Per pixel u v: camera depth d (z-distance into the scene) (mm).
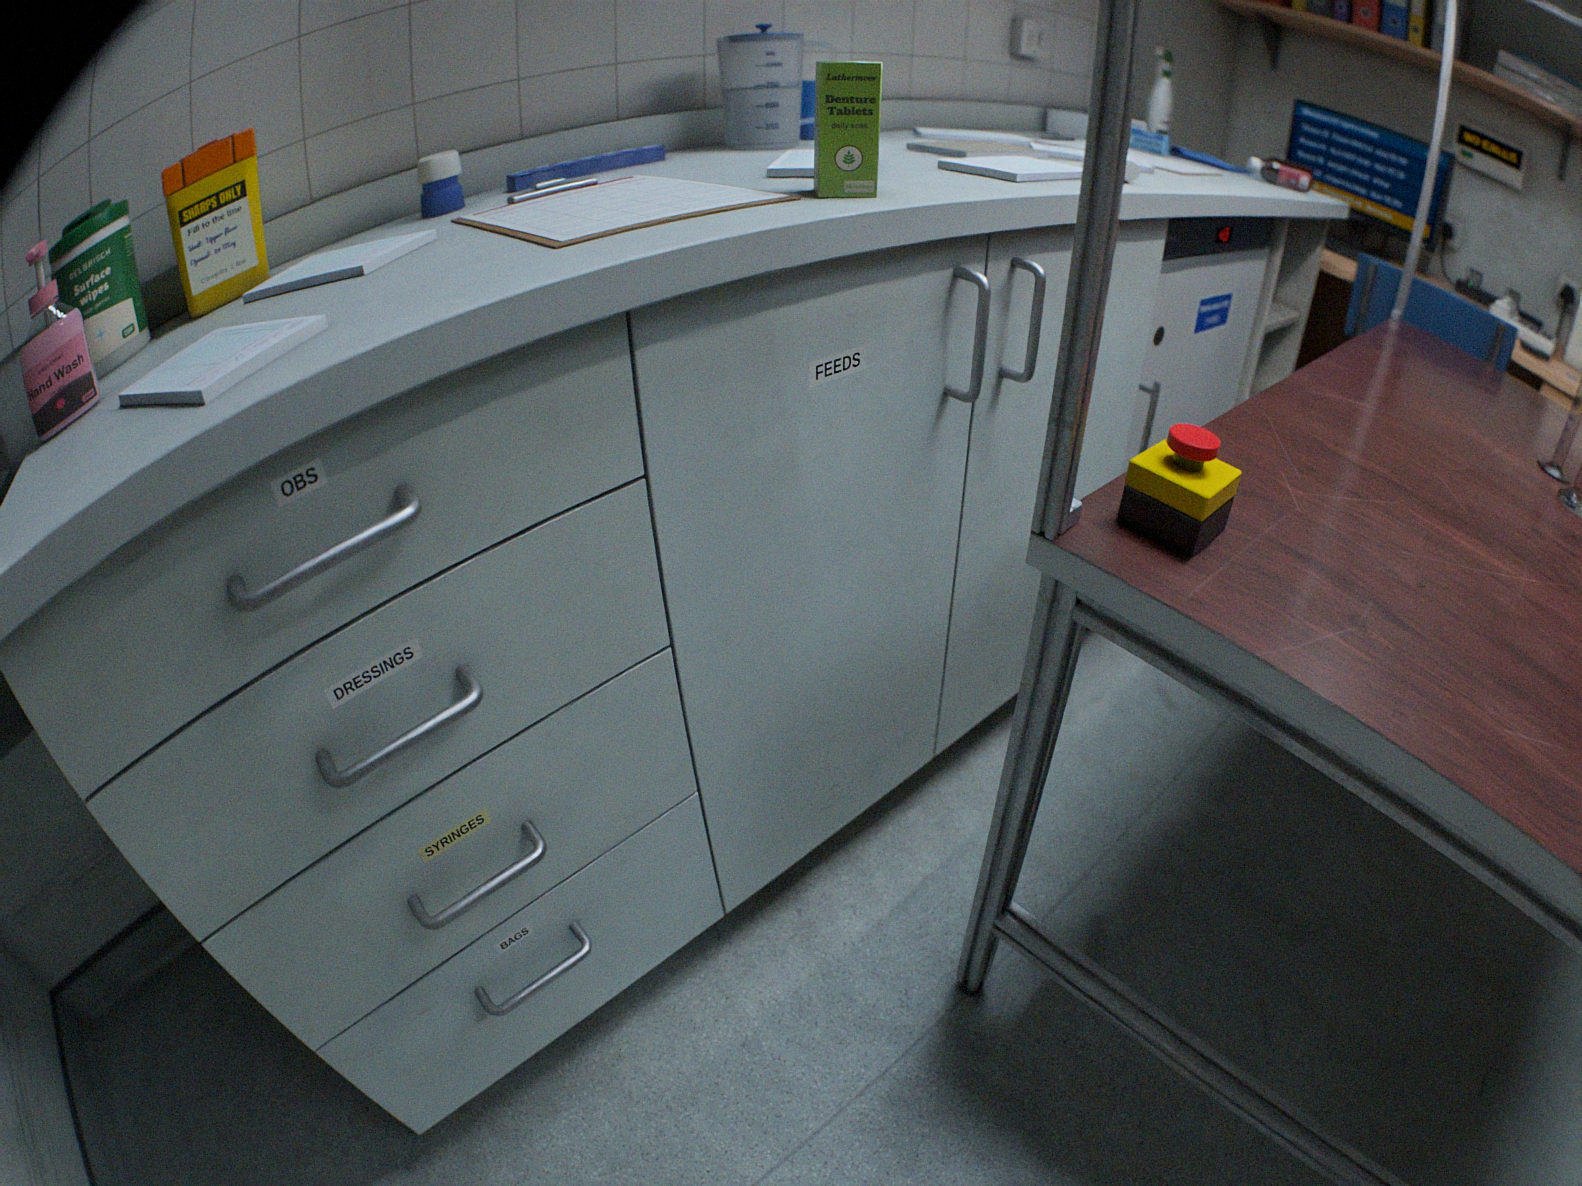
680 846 885
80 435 347
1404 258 1830
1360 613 545
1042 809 1312
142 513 298
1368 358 1045
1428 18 1160
